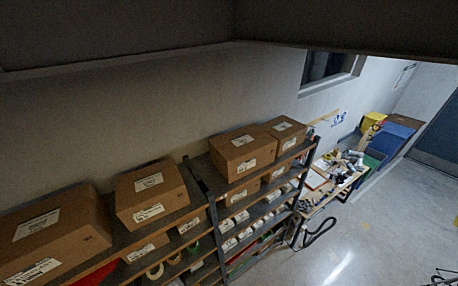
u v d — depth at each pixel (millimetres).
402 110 3670
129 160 1080
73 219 726
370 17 500
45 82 711
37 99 723
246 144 1116
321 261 2394
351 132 3037
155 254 1057
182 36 893
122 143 1004
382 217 2846
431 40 421
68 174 932
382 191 3248
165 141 1150
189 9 851
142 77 889
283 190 1784
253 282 2249
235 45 1048
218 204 1317
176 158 1270
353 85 2200
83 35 701
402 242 2528
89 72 769
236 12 966
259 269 2361
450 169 3421
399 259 2360
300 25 683
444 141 3359
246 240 1782
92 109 843
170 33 858
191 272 1448
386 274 2236
